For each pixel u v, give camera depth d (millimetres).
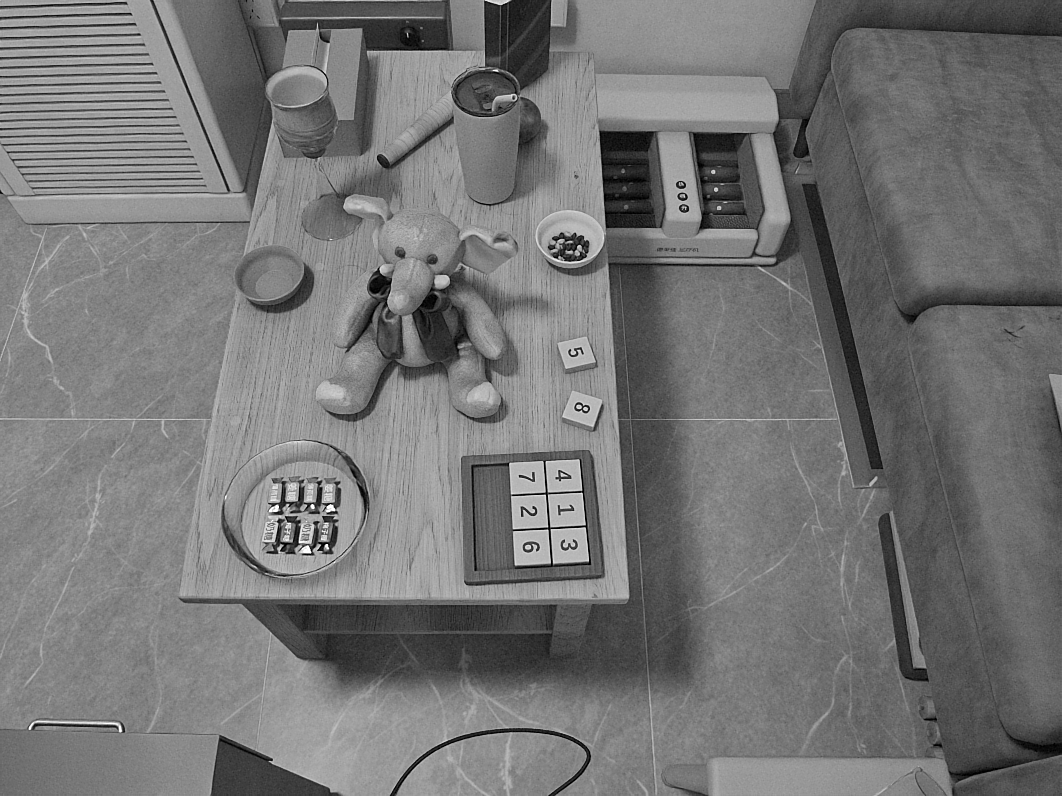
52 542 1412
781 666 1335
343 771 1248
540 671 1326
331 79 1226
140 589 1377
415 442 1019
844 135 1520
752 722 1293
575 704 1302
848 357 1616
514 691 1310
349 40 1269
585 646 1346
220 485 987
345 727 1279
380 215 967
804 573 1411
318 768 1250
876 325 1387
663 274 1711
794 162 1871
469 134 1081
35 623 1344
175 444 1507
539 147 1261
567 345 1073
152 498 1456
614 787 1244
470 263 1003
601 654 1341
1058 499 1038
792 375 1600
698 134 1822
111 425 1523
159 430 1520
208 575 934
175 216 1734
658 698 1309
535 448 1018
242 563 942
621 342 1629
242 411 1035
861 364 1448
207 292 1671
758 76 1843
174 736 752
